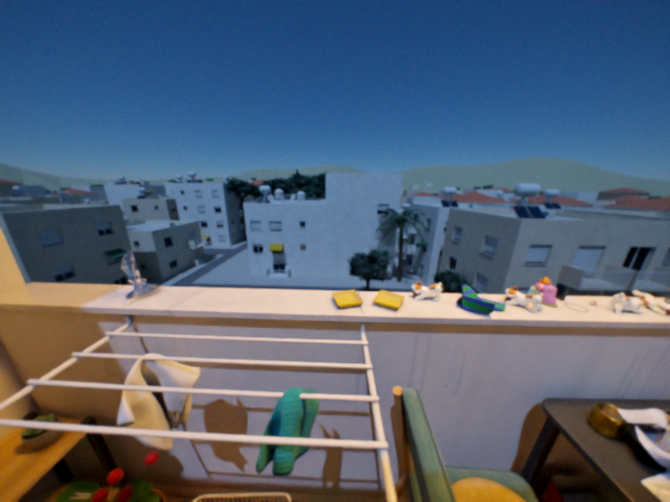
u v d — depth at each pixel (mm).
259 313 643
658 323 612
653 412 556
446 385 730
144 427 527
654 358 672
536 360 687
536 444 725
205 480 940
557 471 850
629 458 537
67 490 856
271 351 710
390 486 308
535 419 766
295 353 709
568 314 646
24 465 661
